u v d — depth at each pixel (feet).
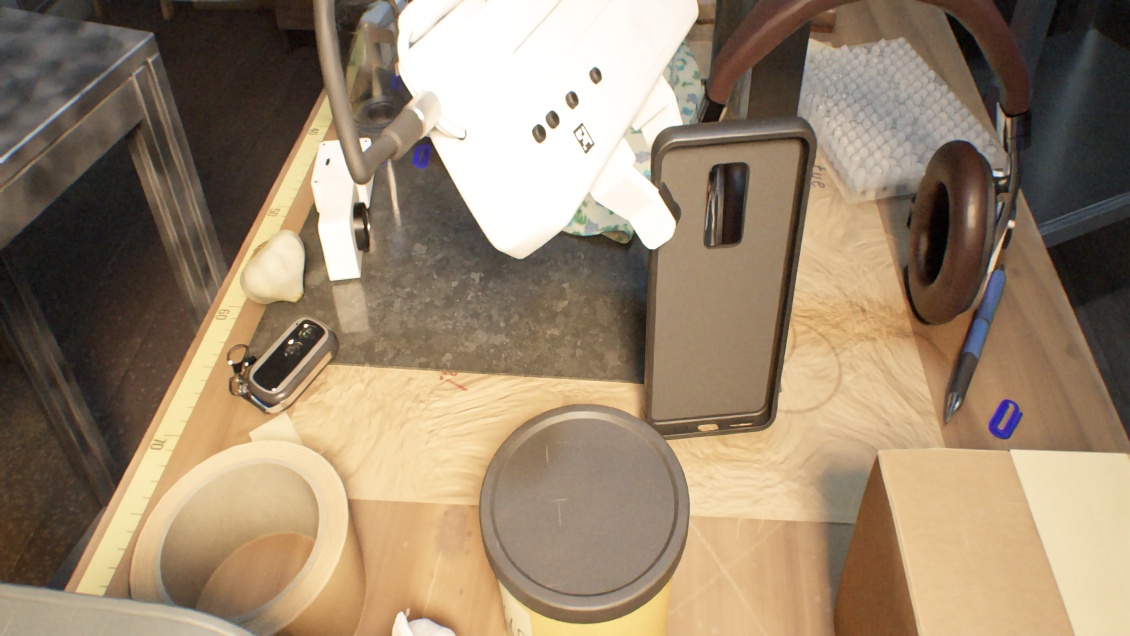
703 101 1.602
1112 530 1.080
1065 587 1.031
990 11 1.441
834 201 2.123
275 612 1.256
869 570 1.200
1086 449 1.612
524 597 1.131
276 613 1.256
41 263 6.727
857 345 1.801
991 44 1.476
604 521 1.198
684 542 1.177
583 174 1.124
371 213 2.131
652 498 1.221
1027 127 1.578
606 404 1.714
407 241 2.055
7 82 2.484
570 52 1.187
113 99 2.556
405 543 1.519
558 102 1.132
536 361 1.785
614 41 1.276
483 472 1.613
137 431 5.578
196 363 1.822
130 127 2.636
